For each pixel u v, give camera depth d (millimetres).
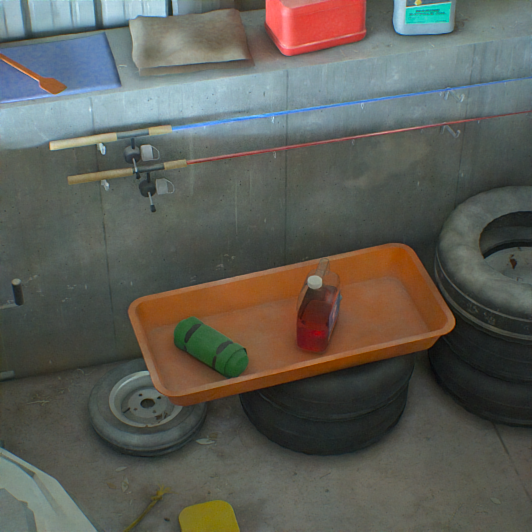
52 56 4243
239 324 4490
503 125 4570
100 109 4131
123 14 4394
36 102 4068
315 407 4338
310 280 4223
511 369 4442
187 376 4317
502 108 4519
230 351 4259
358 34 4280
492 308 4284
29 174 4227
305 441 4465
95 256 4514
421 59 4303
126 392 4674
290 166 4462
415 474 4491
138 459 4534
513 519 4357
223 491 4437
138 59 4139
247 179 4454
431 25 4317
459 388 4617
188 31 4228
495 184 4741
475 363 4510
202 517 4335
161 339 4438
